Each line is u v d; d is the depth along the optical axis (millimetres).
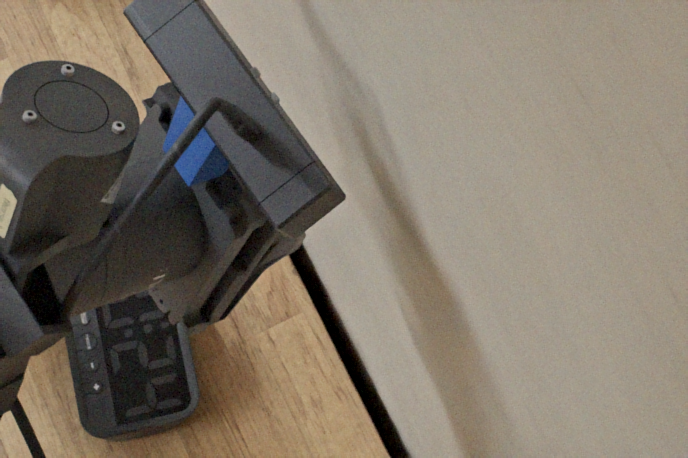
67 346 1219
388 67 615
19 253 640
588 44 369
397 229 779
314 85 829
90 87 658
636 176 379
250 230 727
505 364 661
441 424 961
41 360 1250
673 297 393
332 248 1102
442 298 742
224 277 768
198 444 1224
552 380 583
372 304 1024
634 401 479
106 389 1210
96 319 1228
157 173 635
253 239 752
